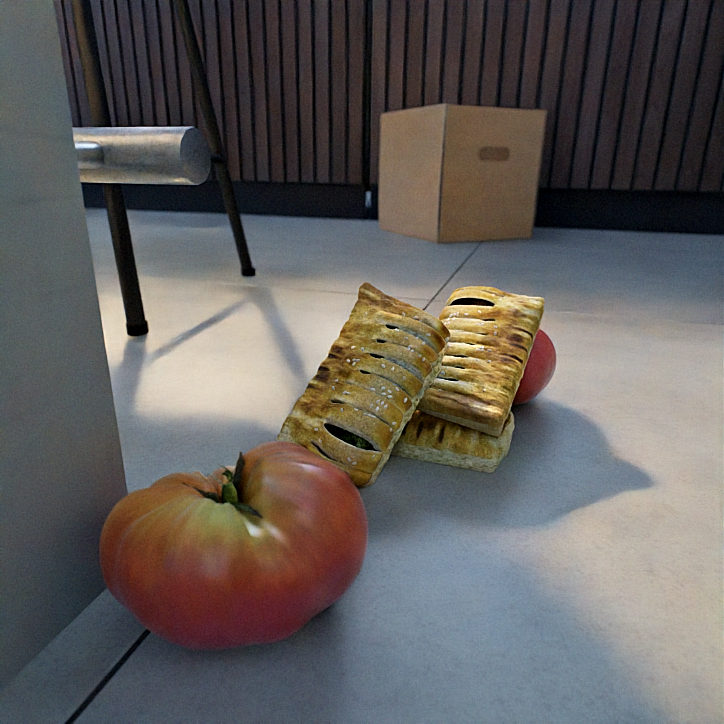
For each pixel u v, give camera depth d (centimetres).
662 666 22.9
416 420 39.0
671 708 21.1
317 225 183.7
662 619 25.3
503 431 38.4
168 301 81.7
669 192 169.4
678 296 88.7
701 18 152.8
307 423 36.4
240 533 21.0
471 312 41.5
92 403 24.5
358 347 38.0
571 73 166.4
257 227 176.1
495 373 37.3
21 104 19.6
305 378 53.1
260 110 199.7
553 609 25.8
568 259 122.6
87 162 36.8
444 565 28.5
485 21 170.1
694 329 70.7
